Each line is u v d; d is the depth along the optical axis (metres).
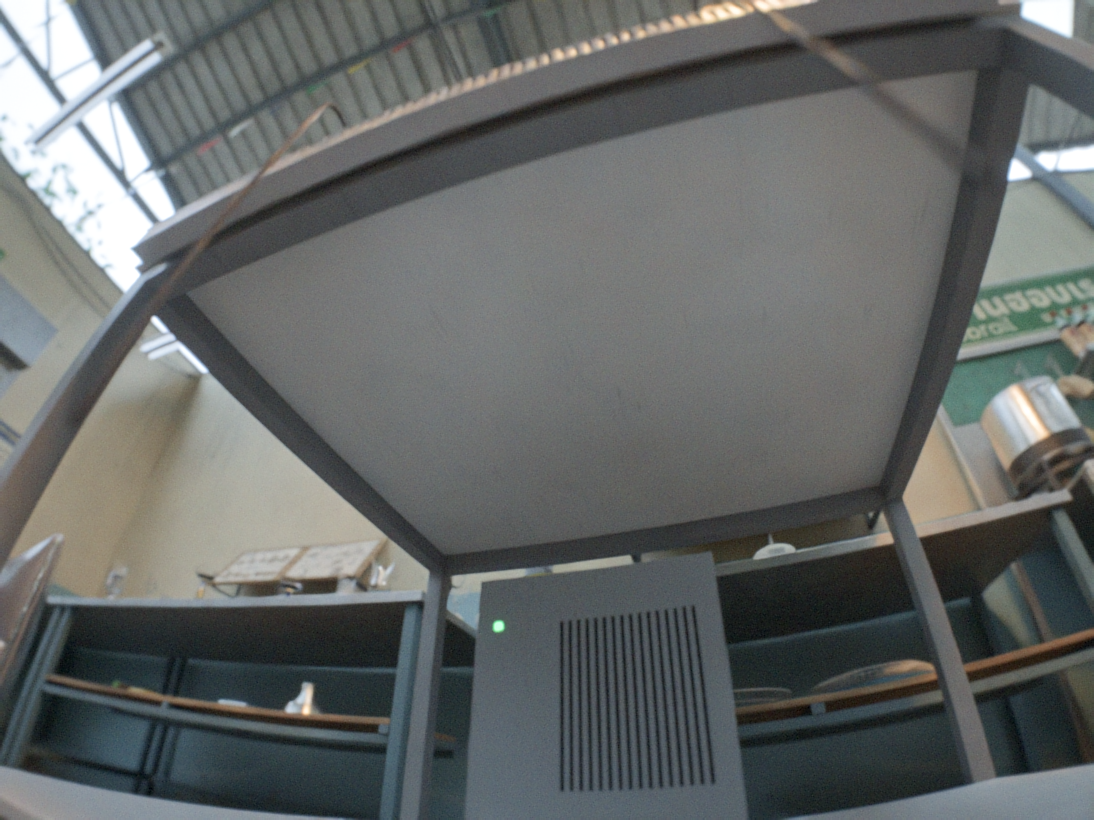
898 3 0.352
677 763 0.454
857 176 0.505
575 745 0.493
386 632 1.621
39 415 0.426
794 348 0.700
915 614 1.592
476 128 0.473
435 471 0.932
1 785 0.231
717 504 1.020
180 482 3.345
